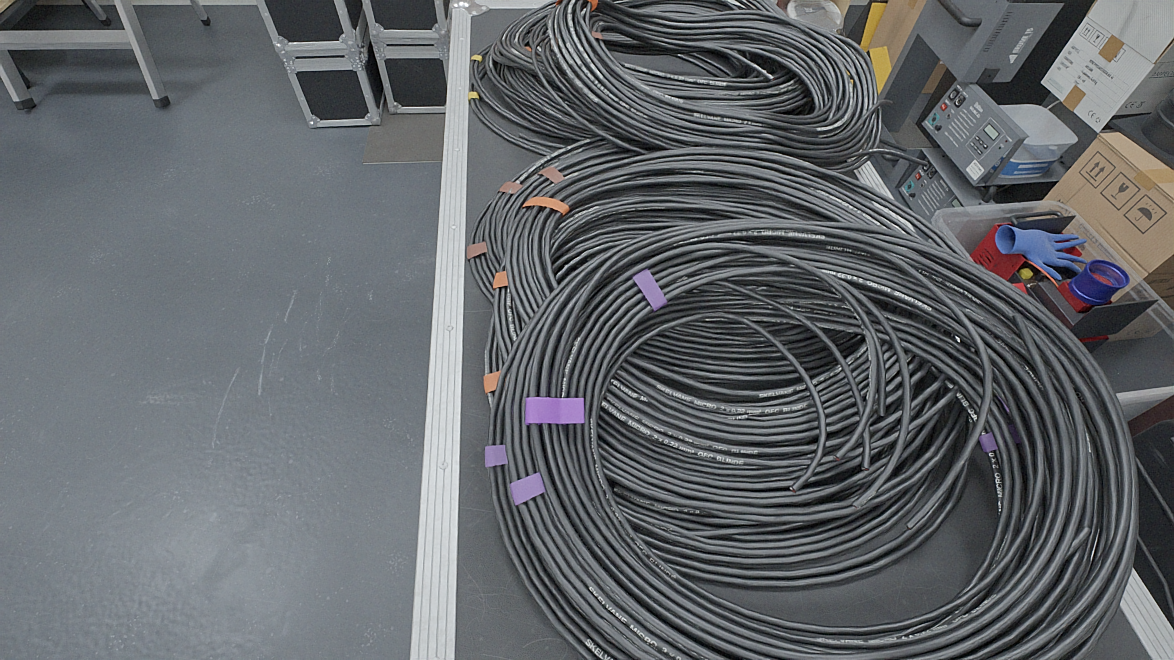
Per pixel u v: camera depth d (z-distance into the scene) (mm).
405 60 1896
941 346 489
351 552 1147
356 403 1349
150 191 1755
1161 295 1400
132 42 1867
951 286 501
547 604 416
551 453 421
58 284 1522
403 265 1620
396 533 1174
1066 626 364
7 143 1861
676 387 553
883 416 512
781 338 548
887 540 473
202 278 1557
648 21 790
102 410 1309
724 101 732
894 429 501
